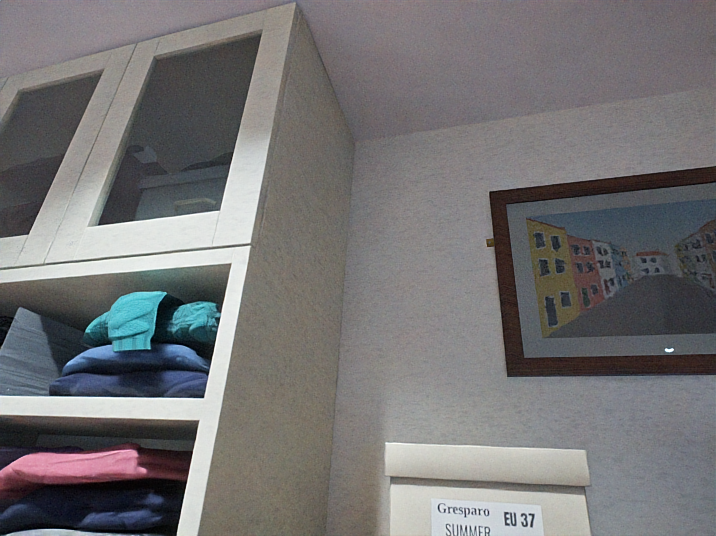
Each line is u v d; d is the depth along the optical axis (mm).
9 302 785
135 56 904
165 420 522
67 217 726
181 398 518
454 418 805
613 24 847
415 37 895
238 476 519
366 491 790
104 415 536
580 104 1029
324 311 851
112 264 646
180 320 593
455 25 867
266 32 810
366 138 1172
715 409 702
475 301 894
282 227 692
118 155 777
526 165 1006
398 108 1071
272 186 668
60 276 666
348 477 809
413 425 819
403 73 977
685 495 664
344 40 910
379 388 867
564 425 751
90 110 857
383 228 1035
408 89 1017
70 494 552
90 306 781
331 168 962
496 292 890
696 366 719
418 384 850
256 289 596
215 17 877
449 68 959
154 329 592
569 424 750
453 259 949
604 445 722
